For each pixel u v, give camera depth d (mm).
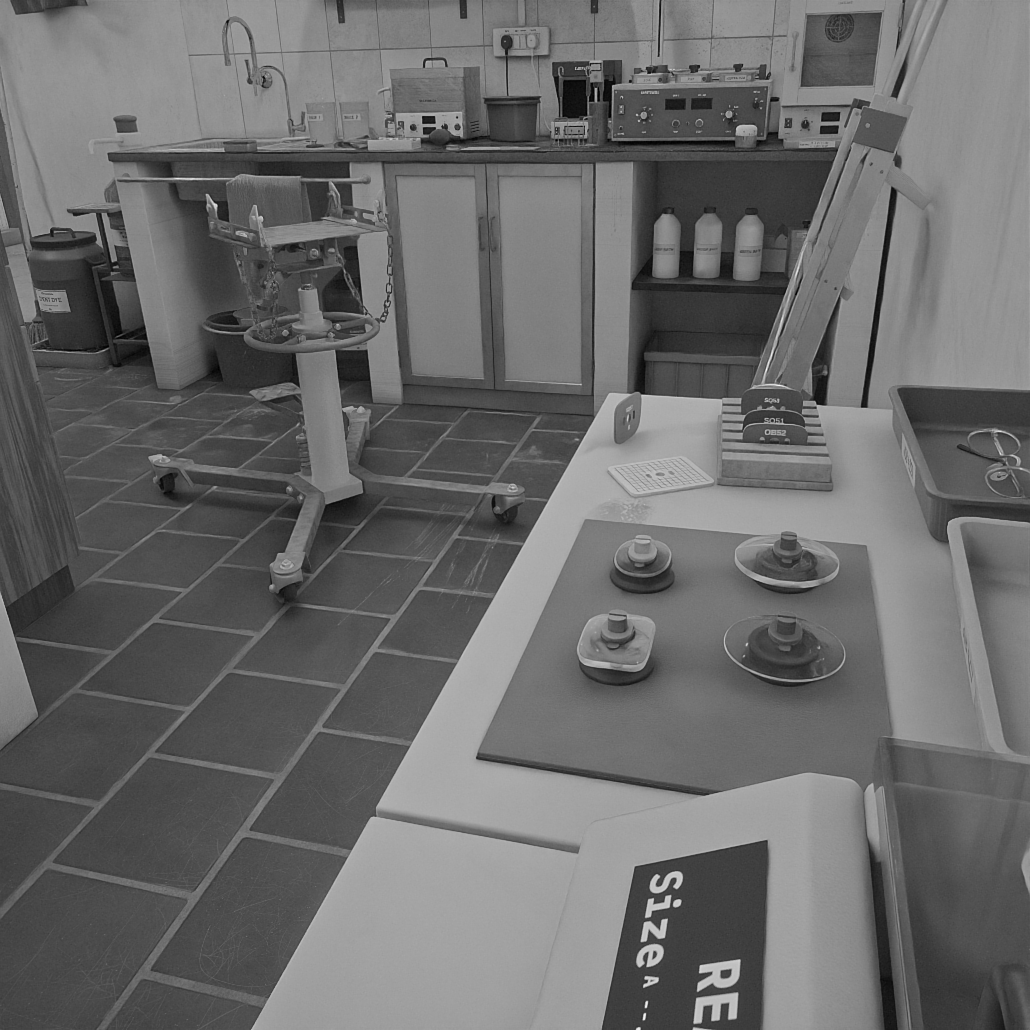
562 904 384
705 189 3364
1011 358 1239
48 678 1913
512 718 487
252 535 2477
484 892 391
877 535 669
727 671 519
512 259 3064
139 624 2091
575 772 453
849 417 886
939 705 494
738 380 3189
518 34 3262
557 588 606
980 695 438
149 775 1642
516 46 3276
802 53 2770
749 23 3102
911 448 710
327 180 3036
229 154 3138
